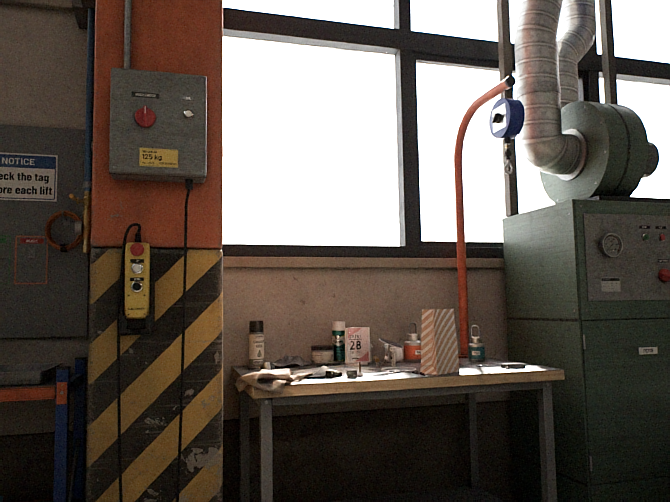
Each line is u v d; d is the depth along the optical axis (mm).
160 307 1794
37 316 2383
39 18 2507
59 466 1962
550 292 2619
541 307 2681
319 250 2747
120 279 1728
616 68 3338
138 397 1753
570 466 2479
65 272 2427
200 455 1787
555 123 2711
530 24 2763
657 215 2601
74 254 2443
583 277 2461
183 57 1884
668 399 2526
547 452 2213
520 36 2797
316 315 2728
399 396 2068
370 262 2790
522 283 2827
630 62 3370
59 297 2412
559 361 2555
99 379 1727
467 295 2834
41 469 2353
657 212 2602
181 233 1831
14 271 2374
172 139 1742
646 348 2518
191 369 1803
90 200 2120
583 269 2465
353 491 2701
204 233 1851
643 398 2490
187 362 1801
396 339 2829
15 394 1948
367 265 2785
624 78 3409
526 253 2798
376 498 2626
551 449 2219
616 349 2475
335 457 2692
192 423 1789
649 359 2518
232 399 2587
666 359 2543
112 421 1727
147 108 1718
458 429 2876
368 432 2747
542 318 2673
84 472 2395
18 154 2418
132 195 1801
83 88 2531
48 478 2357
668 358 2546
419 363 2530
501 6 3020
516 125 2416
